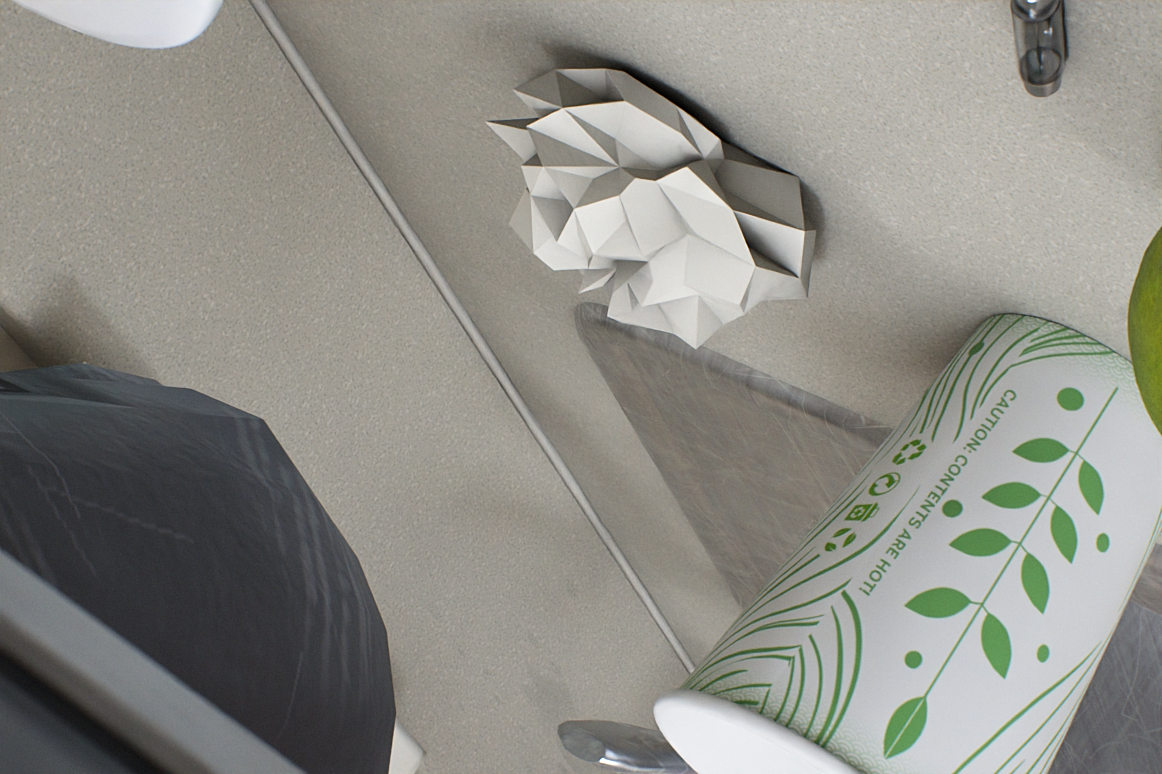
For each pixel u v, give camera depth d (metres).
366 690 0.075
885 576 0.562
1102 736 0.909
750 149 0.605
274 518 0.075
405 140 0.727
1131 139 0.505
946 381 0.594
